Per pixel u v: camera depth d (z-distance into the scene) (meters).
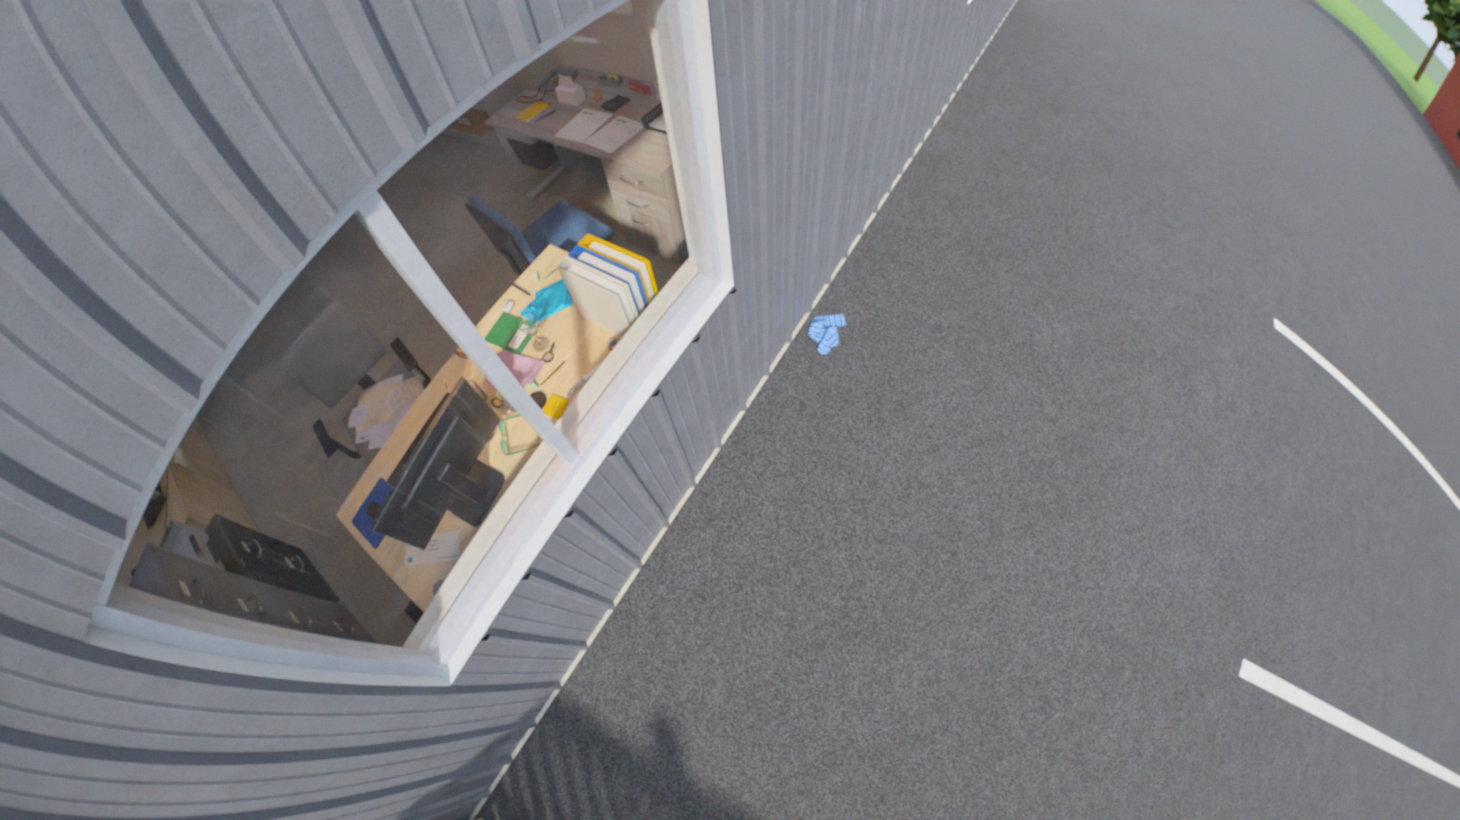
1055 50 4.463
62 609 0.252
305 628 1.742
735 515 2.497
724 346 2.086
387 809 1.181
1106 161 3.598
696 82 1.171
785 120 1.585
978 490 2.494
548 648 1.882
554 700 2.131
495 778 1.948
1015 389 2.722
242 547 1.810
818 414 2.704
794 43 1.370
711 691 2.150
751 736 2.056
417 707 1.188
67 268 0.223
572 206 2.802
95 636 0.318
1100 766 1.840
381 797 1.103
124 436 0.348
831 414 2.701
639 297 1.921
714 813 1.902
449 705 1.350
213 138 0.335
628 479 1.834
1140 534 2.328
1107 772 1.820
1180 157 3.704
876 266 3.102
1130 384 2.707
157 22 0.203
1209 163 3.705
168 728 0.432
